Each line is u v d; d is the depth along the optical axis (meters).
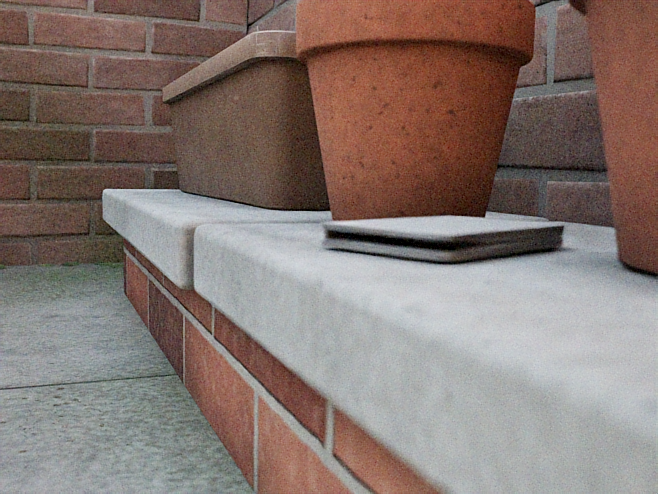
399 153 0.413
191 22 1.428
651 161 0.248
